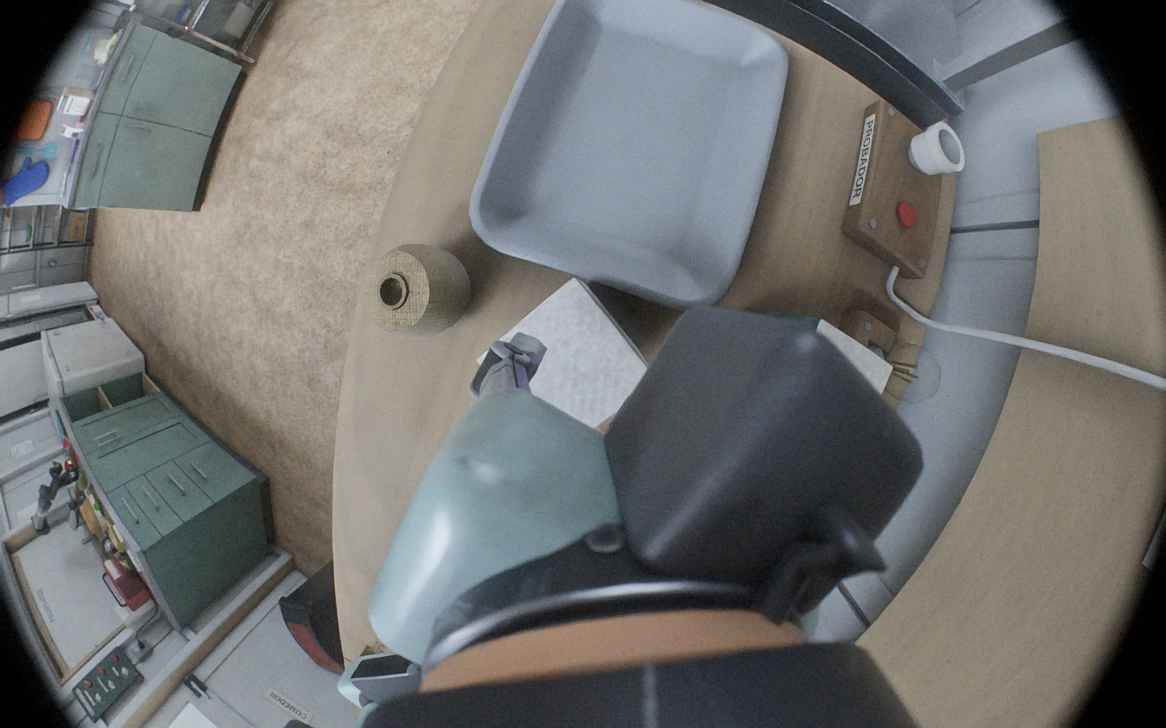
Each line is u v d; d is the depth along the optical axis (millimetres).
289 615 1070
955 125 226
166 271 1273
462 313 261
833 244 242
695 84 221
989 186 188
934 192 189
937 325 219
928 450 255
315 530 1498
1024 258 151
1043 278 104
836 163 225
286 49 943
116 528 570
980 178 201
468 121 247
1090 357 59
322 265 1182
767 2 210
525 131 228
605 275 234
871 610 240
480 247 271
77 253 1205
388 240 275
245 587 1243
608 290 270
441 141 252
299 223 1150
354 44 948
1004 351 178
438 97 242
